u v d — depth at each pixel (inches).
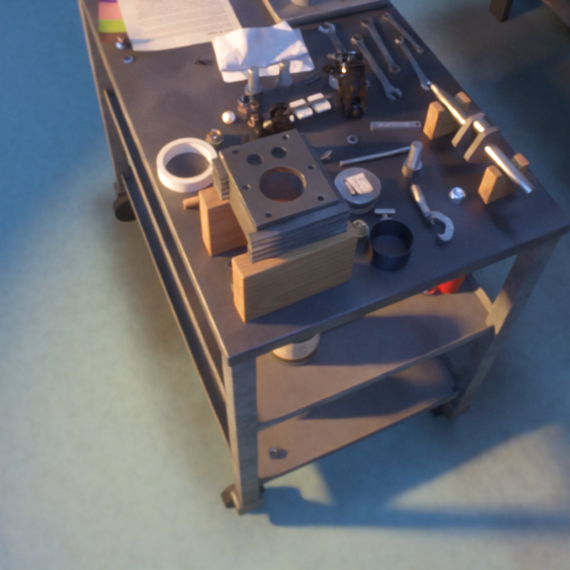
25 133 90.87
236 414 44.59
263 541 62.53
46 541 60.18
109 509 62.76
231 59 51.99
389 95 52.35
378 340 55.80
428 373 68.05
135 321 75.47
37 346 72.29
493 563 63.08
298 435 62.88
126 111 49.10
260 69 52.90
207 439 68.13
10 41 102.04
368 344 55.49
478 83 105.76
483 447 70.33
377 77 53.63
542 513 66.46
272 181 38.33
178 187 44.73
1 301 75.11
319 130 49.69
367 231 43.95
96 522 61.86
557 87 107.08
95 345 73.15
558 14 105.16
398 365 53.48
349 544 63.12
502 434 71.39
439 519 65.33
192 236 42.97
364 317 57.00
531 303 81.93
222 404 64.01
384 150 49.08
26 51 100.95
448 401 68.22
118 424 68.06
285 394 52.15
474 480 68.06
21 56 100.17
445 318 57.65
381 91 52.88
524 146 98.24
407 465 68.46
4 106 93.57
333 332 55.86
